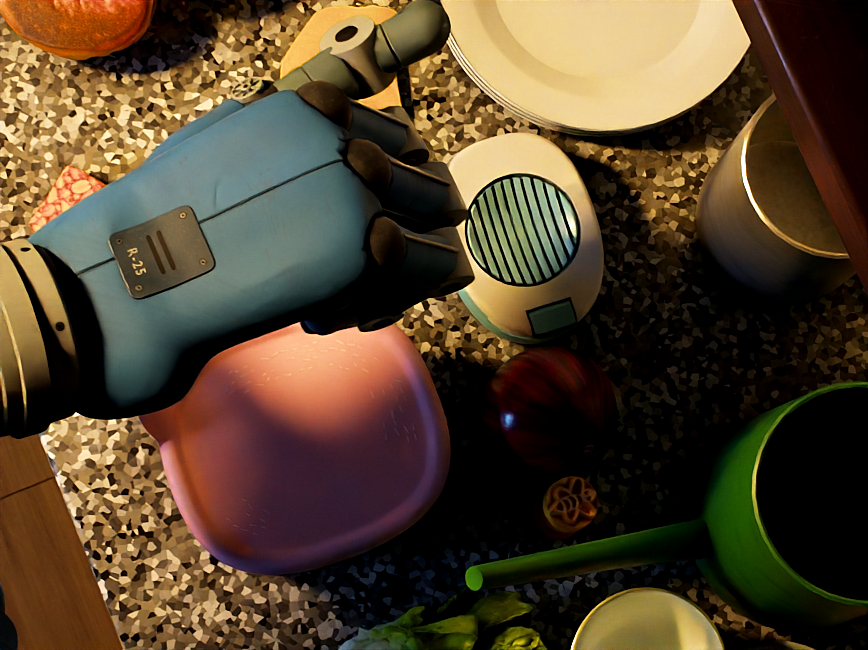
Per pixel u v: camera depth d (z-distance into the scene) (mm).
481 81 1253
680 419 1250
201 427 1165
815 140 719
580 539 1234
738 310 1264
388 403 1174
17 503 2108
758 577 1136
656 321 1260
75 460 1222
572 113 1246
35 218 1231
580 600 1228
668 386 1253
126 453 1225
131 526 1218
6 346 952
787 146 1280
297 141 999
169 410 1162
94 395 982
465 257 1062
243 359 1173
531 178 1243
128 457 1225
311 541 1158
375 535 1158
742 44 1259
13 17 1227
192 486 1158
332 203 988
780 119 1230
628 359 1255
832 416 1226
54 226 1003
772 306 1266
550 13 1268
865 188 713
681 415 1251
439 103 1274
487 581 1059
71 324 968
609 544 1123
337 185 989
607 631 1210
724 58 1258
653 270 1265
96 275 983
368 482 1166
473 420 1242
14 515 2106
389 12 1275
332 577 1220
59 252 991
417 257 1017
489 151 1234
